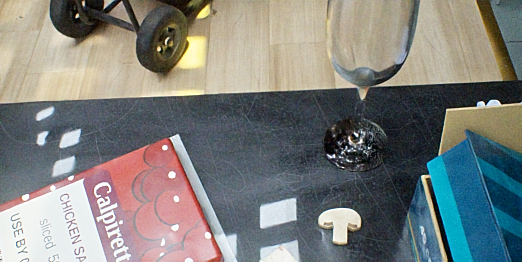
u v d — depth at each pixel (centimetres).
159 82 172.1
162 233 41.3
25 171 49.7
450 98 50.6
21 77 178.4
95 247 41.1
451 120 34.7
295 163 47.8
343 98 51.6
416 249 40.9
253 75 170.7
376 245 42.8
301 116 50.8
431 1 183.7
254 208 45.5
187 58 177.3
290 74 169.6
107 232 41.7
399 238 42.9
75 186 44.4
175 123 51.5
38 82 176.4
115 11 193.9
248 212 45.4
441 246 34.8
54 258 40.8
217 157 48.9
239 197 46.3
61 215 42.9
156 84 171.7
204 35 183.0
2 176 49.5
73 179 44.9
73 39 187.1
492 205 30.1
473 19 177.2
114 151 50.2
